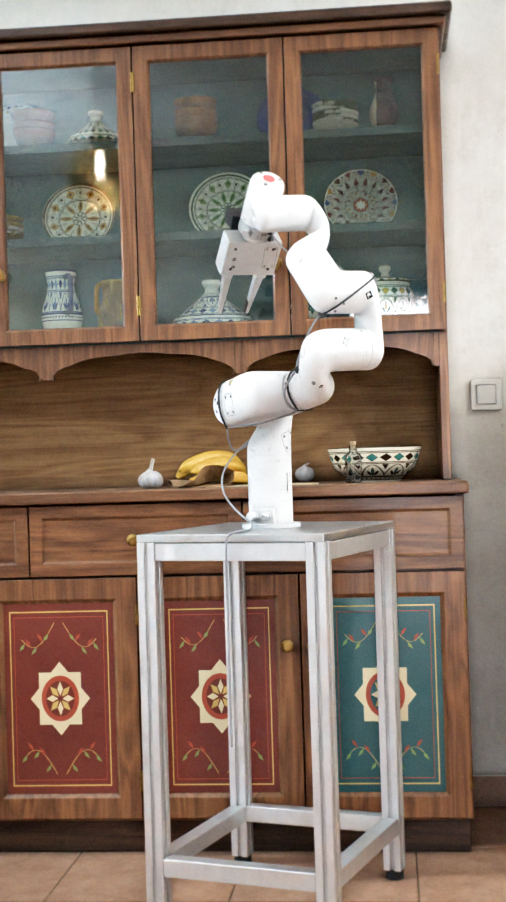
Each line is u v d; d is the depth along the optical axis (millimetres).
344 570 3247
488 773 3640
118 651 3280
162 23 3387
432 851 3236
